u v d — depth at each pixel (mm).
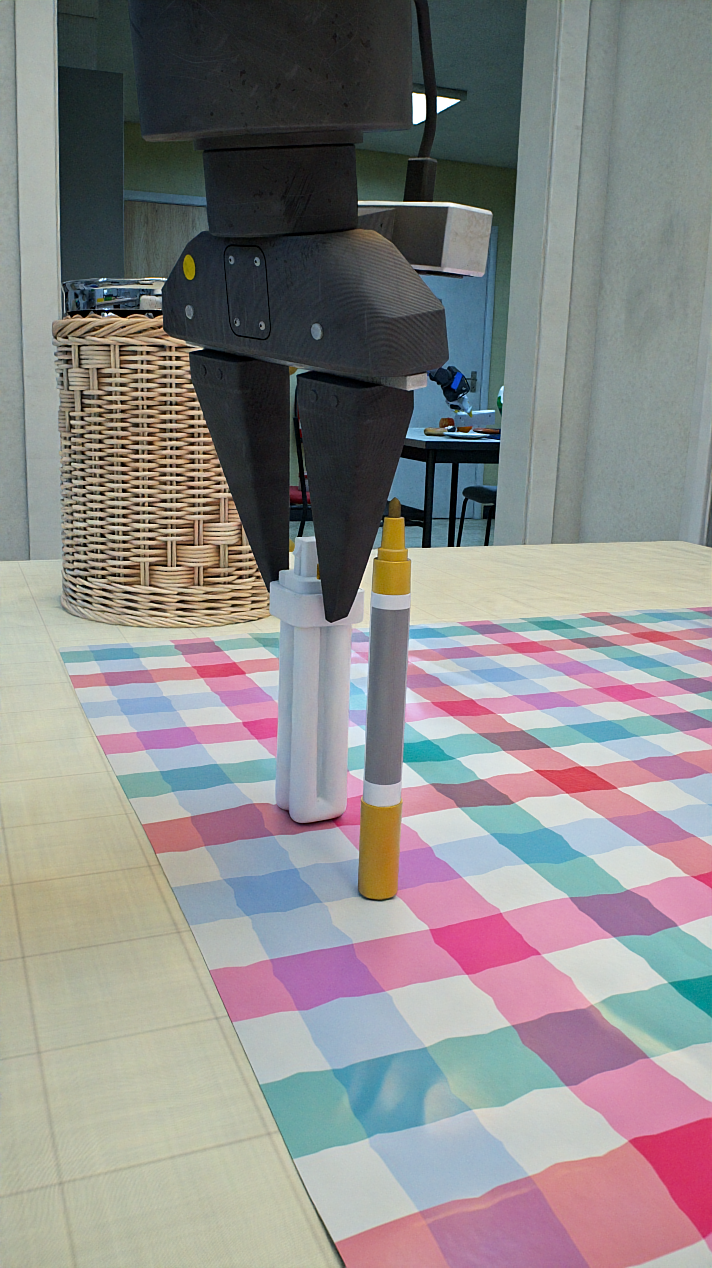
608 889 411
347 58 318
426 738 582
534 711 639
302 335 362
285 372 425
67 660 716
